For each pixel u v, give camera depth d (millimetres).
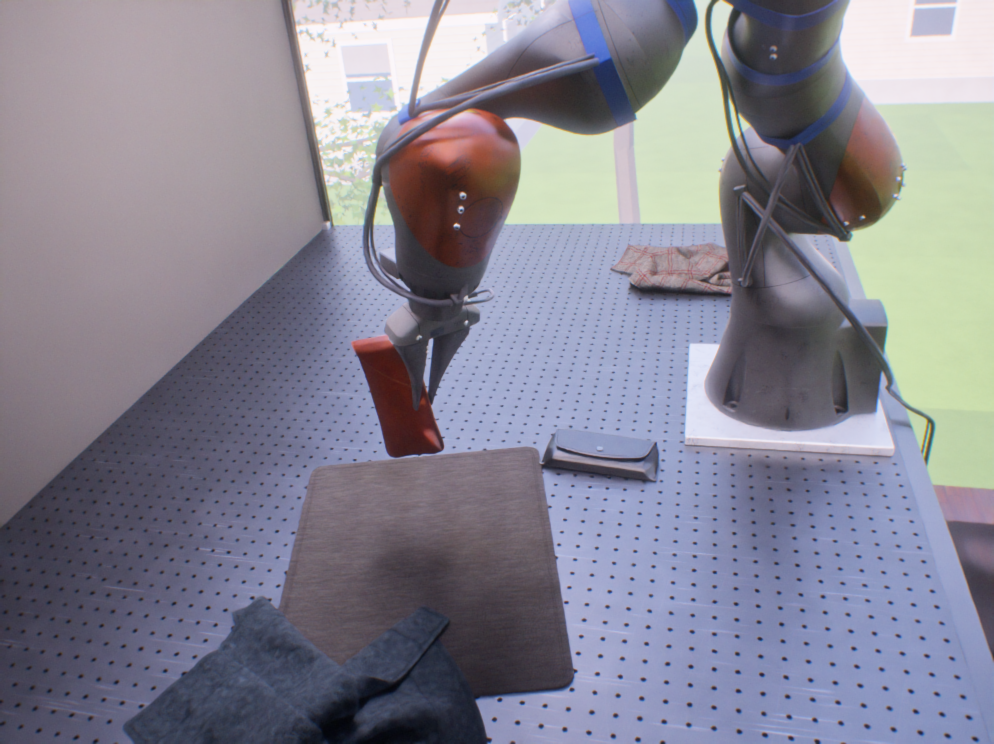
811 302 1184
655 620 973
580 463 1224
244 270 1887
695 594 1002
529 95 827
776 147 1045
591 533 1113
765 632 942
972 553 2171
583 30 769
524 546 1098
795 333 1199
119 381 1488
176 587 1094
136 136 1505
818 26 821
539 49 787
